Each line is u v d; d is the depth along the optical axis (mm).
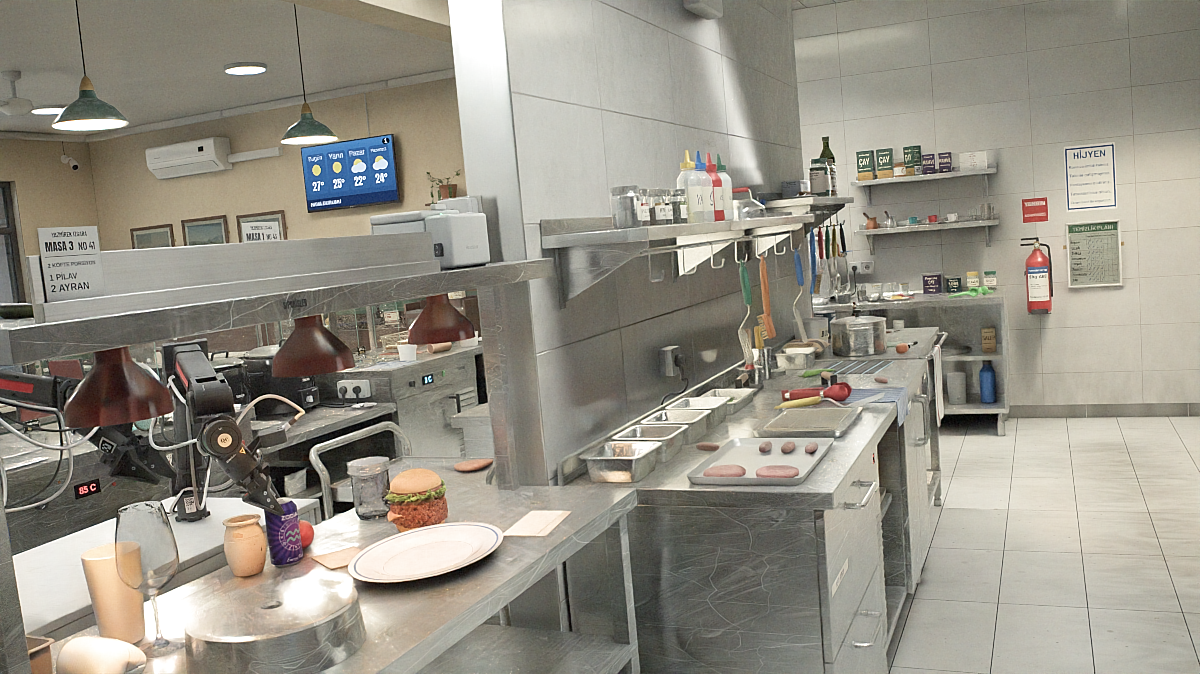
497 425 2268
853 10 6757
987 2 6418
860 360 3996
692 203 2783
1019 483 5137
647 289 2978
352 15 4869
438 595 1631
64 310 1107
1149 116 6133
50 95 7489
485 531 1911
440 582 1695
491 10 2223
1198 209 6091
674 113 3262
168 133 9337
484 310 2243
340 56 7123
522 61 2312
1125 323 6339
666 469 2441
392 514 1996
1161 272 6219
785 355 3860
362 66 7580
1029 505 4752
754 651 2224
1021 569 3938
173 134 9313
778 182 4514
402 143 8319
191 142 8969
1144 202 6207
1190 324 6190
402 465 2942
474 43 2251
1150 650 3129
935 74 6602
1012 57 6402
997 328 6633
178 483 2134
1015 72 6407
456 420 3366
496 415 2266
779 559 2173
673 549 2271
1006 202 6531
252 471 1828
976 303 6102
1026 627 3396
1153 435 5864
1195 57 5991
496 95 2245
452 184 8010
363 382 4885
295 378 4741
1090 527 4353
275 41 6438
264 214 8966
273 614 1410
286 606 1439
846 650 2296
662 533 2277
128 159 9584
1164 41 6046
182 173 9173
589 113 2646
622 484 2333
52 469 3167
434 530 1948
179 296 1259
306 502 2256
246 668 1328
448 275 1825
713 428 2883
